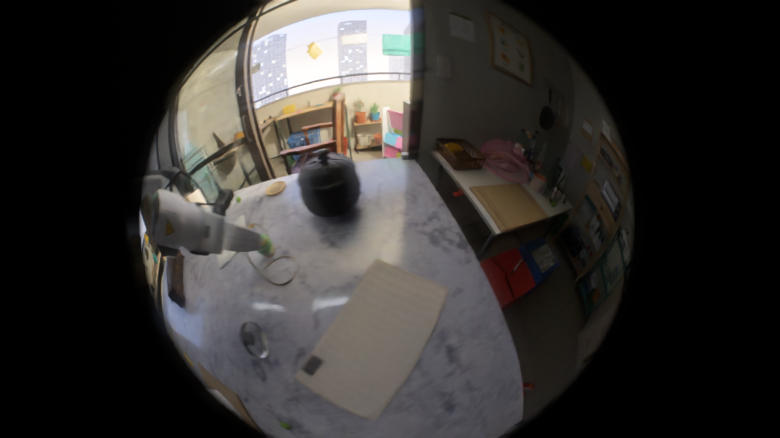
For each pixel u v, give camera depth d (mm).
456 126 827
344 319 339
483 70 569
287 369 234
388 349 293
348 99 2014
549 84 509
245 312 312
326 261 442
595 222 708
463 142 908
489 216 552
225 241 223
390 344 301
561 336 589
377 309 357
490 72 573
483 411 137
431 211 566
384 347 296
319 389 213
